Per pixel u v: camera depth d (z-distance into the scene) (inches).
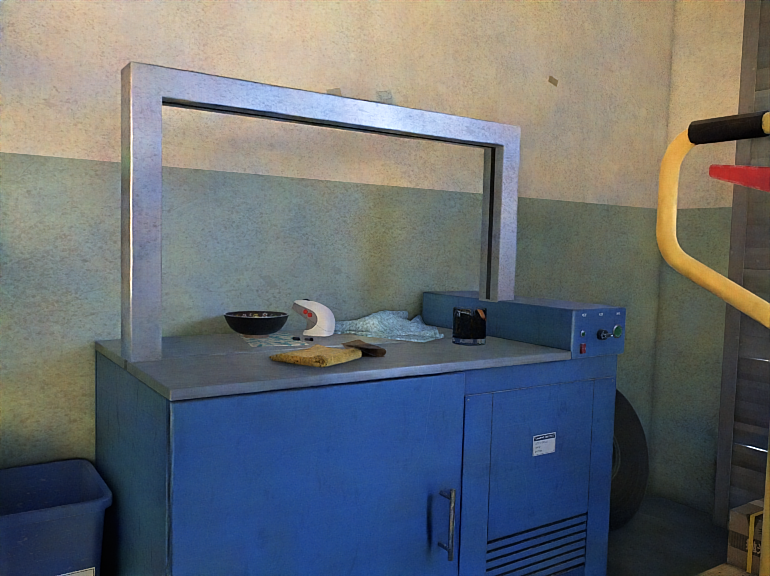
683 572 86.03
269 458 47.35
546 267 96.95
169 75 51.60
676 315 109.53
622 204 105.25
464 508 58.68
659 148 109.34
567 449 65.56
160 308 52.54
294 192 74.24
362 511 52.05
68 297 62.41
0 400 59.97
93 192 62.93
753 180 38.19
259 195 72.01
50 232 61.18
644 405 112.21
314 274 76.35
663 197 42.56
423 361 56.00
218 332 70.62
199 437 44.43
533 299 74.97
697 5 105.61
